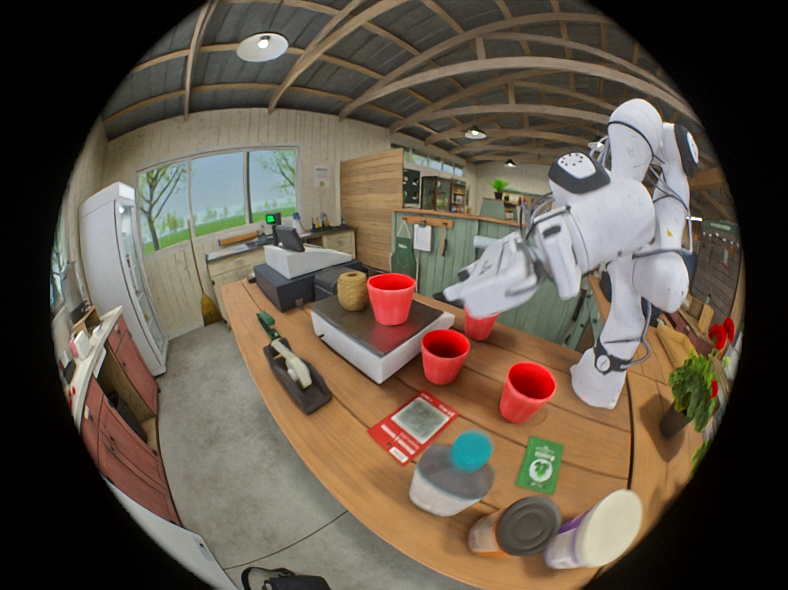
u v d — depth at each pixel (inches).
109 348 15.58
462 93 91.20
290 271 29.73
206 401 44.28
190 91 27.63
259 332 24.12
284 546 15.42
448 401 16.28
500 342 23.48
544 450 10.44
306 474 33.49
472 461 4.82
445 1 21.30
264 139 78.01
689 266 33.72
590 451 8.84
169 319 64.99
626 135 5.38
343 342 19.59
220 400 46.54
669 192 5.37
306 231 112.98
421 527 7.00
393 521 7.43
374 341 17.40
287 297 29.11
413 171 169.04
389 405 16.00
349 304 21.29
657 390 10.17
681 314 32.89
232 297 33.09
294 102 77.44
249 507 21.29
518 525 4.12
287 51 37.99
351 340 18.62
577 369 16.30
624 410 10.66
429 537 6.32
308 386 15.57
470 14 27.16
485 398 16.25
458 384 18.00
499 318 79.47
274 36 19.29
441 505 6.26
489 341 23.77
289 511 23.90
